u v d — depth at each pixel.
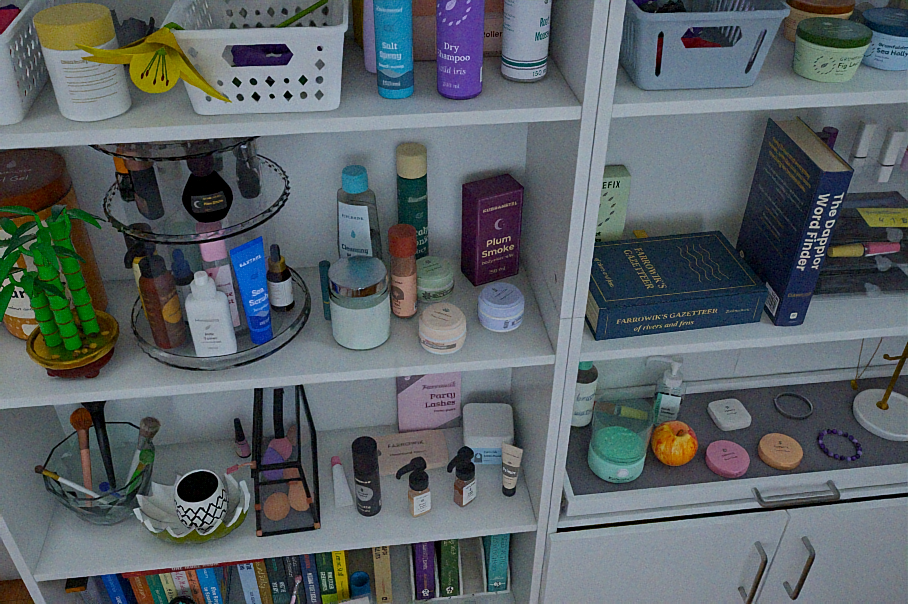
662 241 1.216
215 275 1.041
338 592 1.550
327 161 1.159
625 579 1.395
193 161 0.924
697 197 1.273
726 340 1.121
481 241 1.175
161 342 1.066
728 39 0.995
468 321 1.153
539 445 1.247
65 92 0.829
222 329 1.034
